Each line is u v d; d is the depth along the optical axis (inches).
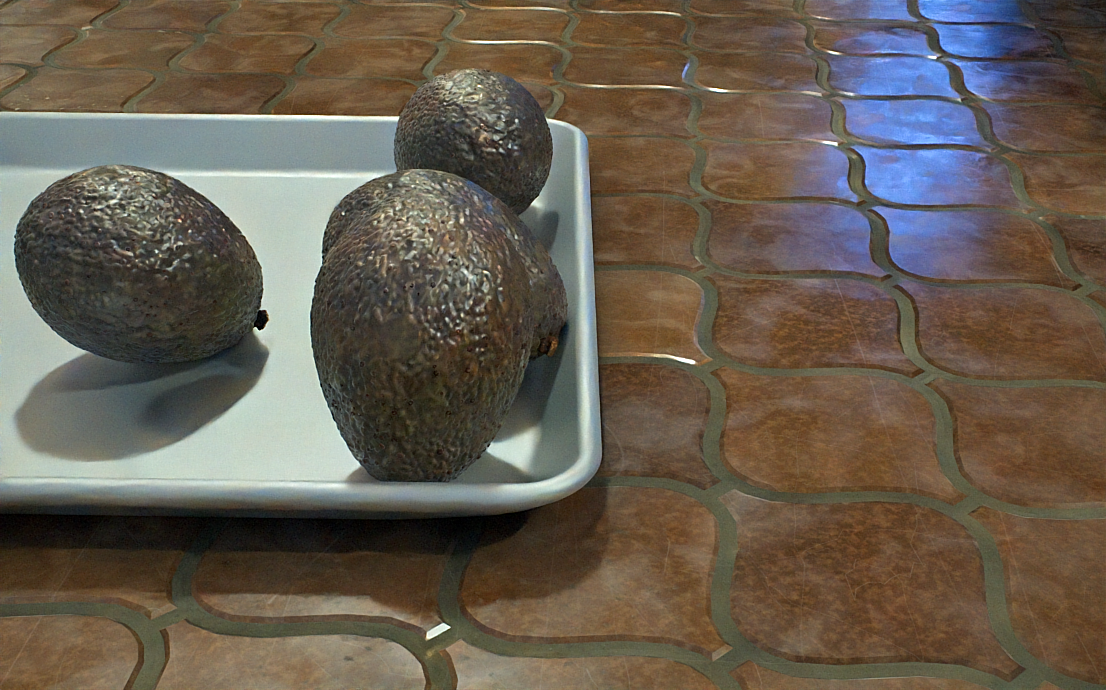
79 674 14.30
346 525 16.60
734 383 19.63
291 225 24.27
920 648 14.72
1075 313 21.59
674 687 14.17
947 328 21.12
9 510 16.50
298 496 15.49
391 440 15.77
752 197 25.66
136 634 14.89
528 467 17.57
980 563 16.04
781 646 14.74
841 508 16.99
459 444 15.98
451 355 15.44
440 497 15.47
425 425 15.67
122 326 18.19
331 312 15.74
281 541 16.31
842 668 14.51
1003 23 36.22
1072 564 16.01
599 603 15.34
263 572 15.79
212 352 19.68
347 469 17.55
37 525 16.56
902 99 30.84
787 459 17.91
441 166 22.09
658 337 20.85
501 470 17.55
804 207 25.23
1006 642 14.89
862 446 18.19
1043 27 36.03
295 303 21.62
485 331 15.60
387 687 14.15
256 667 14.39
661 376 19.79
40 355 20.11
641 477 17.61
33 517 16.70
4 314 21.24
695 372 20.00
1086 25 36.05
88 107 29.88
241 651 14.61
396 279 15.40
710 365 20.18
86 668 14.38
